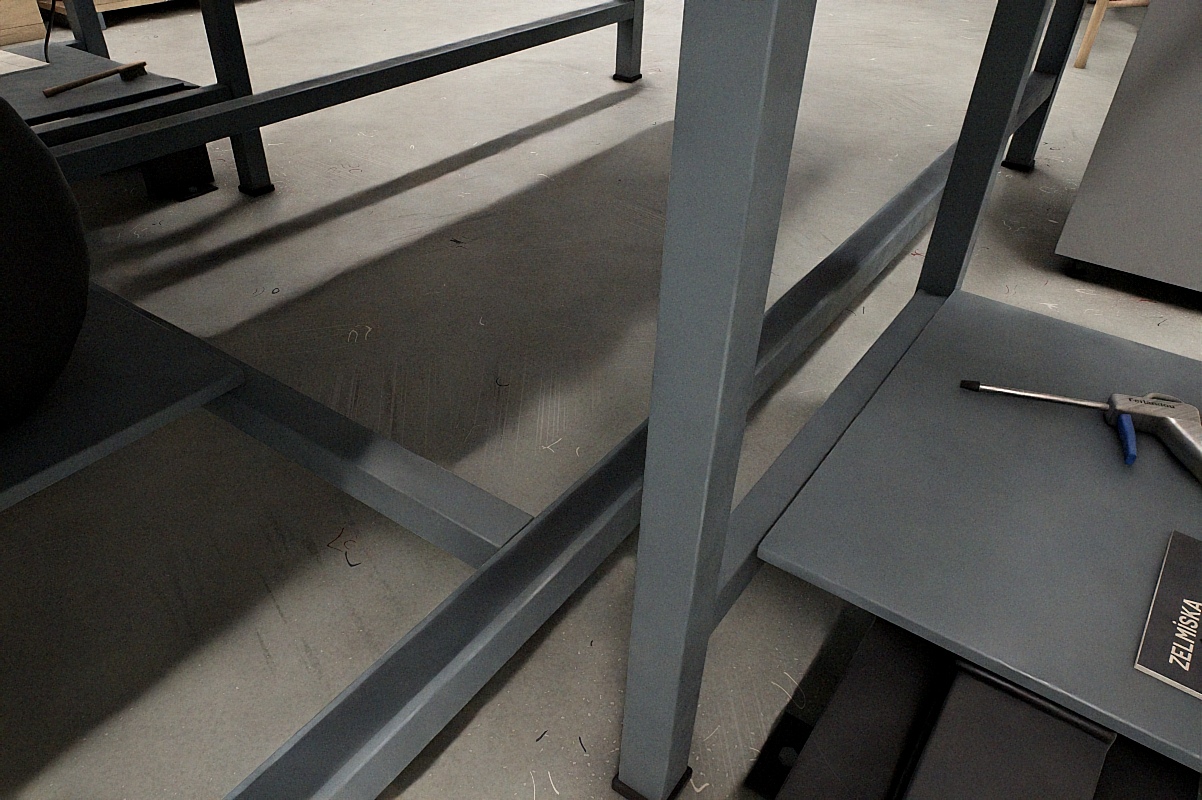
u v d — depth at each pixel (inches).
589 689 29.04
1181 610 21.64
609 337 47.71
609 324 48.87
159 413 27.07
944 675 23.85
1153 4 46.00
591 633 30.97
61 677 28.74
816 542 23.42
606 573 33.36
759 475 38.47
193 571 32.75
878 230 41.65
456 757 26.86
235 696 28.37
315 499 36.23
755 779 26.38
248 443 39.12
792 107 14.06
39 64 57.91
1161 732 18.94
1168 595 22.04
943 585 22.28
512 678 29.30
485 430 40.48
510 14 113.96
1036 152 75.58
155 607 31.28
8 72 56.18
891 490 25.28
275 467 37.82
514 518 24.47
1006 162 71.99
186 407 27.83
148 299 49.46
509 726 27.80
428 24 107.73
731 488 19.16
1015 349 32.06
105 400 27.41
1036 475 26.07
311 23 106.12
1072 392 29.83
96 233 56.26
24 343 25.51
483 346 46.52
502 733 27.59
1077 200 52.64
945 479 25.77
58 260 25.46
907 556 23.09
